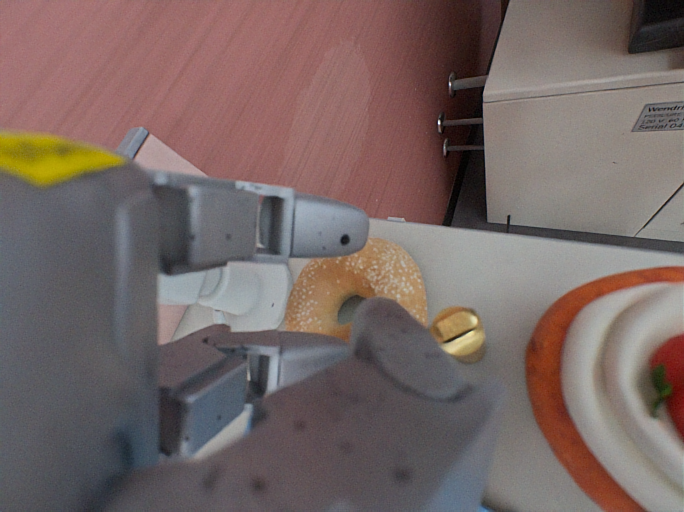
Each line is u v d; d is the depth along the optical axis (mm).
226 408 90
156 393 57
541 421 84
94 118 187
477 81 767
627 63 421
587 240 774
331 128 394
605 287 86
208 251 72
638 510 66
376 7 435
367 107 462
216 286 179
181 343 98
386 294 143
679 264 117
